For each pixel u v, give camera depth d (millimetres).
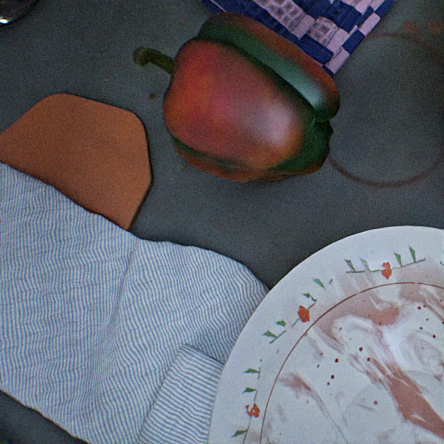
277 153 365
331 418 347
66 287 386
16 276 381
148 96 435
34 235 389
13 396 370
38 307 381
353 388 353
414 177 421
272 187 417
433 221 412
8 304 377
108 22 453
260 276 398
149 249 375
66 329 381
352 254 327
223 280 391
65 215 397
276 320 317
